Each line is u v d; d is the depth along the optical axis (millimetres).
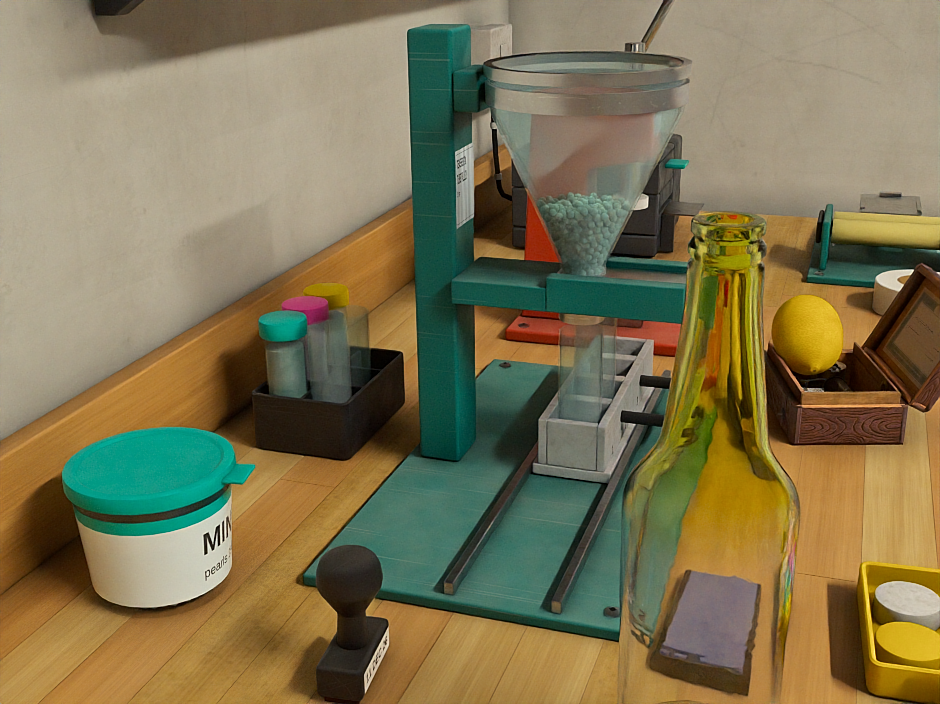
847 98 1437
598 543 690
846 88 1434
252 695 571
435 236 744
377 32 1140
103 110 742
